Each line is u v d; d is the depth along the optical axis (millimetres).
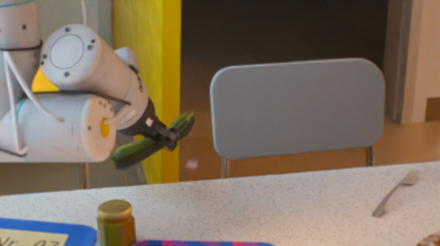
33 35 1551
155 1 2627
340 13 5439
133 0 3076
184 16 5319
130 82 1627
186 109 4176
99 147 1534
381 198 1837
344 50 4892
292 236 1704
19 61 1535
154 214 1763
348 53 4854
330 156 3797
